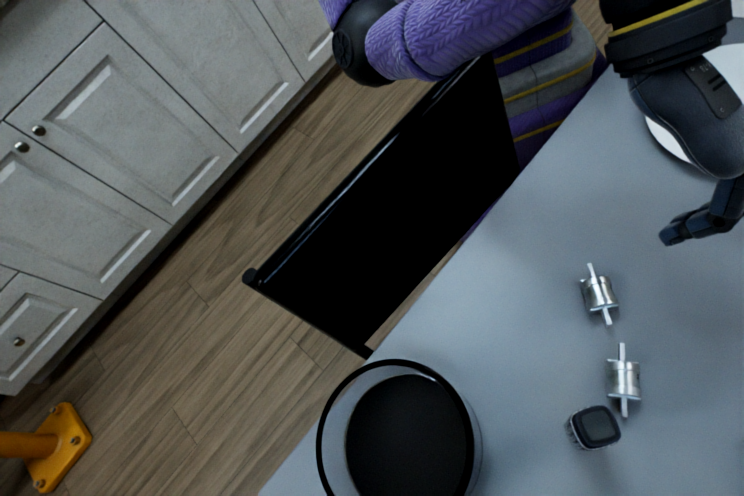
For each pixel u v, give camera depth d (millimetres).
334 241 503
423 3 369
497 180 656
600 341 419
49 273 1395
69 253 1408
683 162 462
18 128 1141
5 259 1283
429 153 528
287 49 1576
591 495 372
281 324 1428
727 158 251
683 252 426
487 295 474
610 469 375
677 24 233
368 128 1659
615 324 420
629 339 411
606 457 380
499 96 558
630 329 414
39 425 1601
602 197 476
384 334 1293
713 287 405
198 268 1656
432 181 560
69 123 1218
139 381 1529
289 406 1300
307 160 1698
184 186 1581
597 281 414
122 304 1714
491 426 420
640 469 368
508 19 310
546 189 502
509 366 437
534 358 432
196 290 1614
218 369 1439
